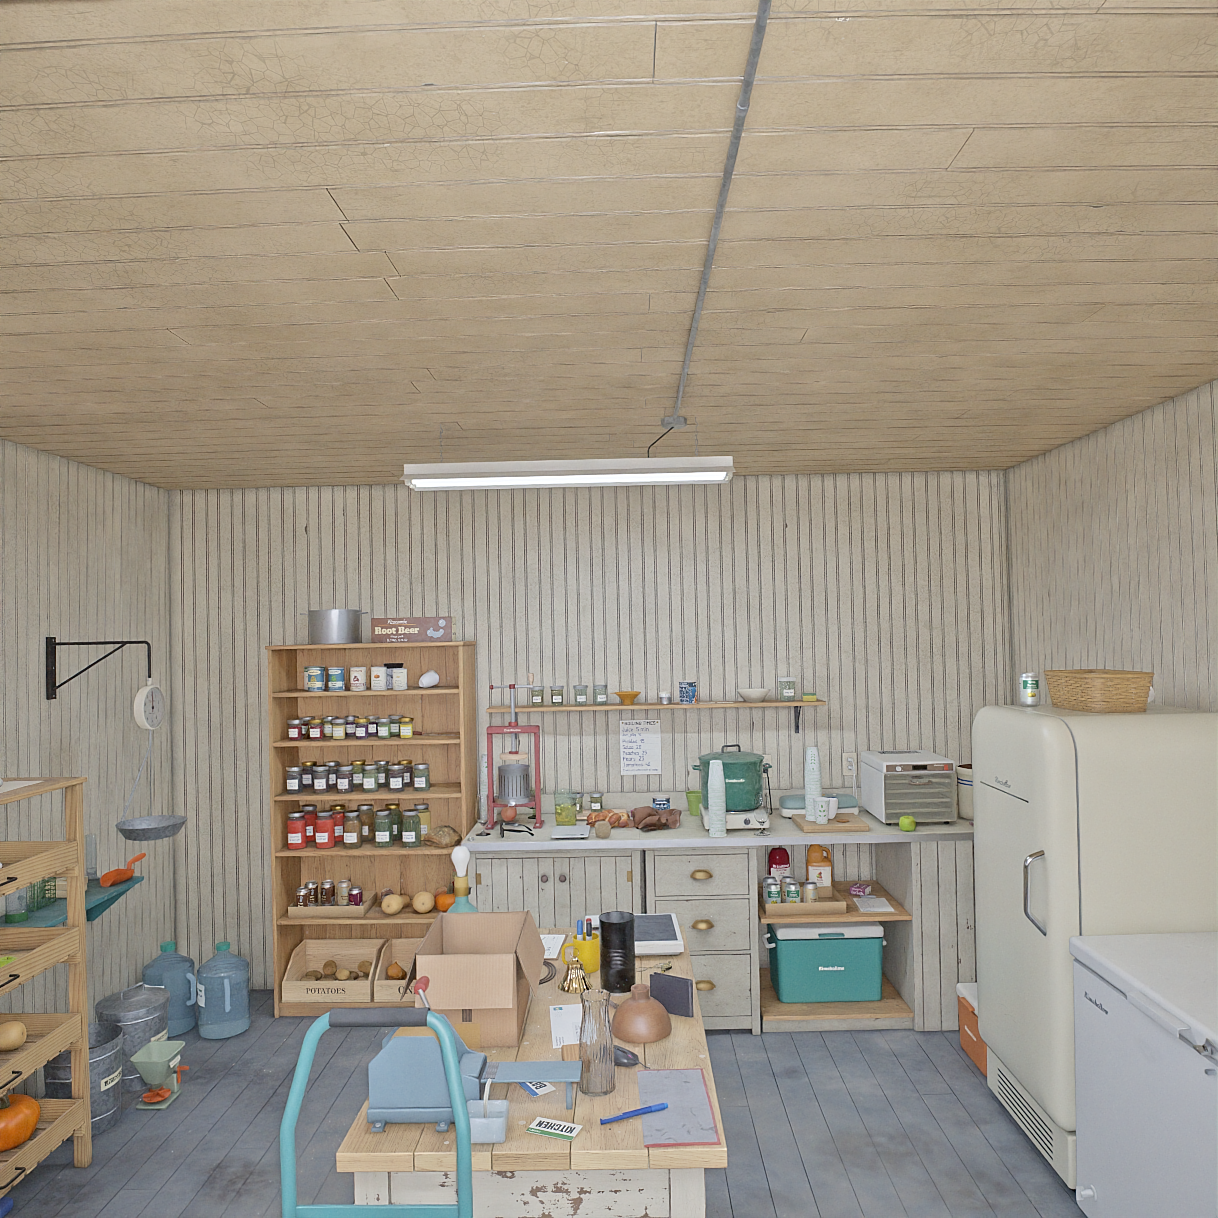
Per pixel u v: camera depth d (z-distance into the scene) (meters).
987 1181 2.857
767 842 3.948
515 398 3.012
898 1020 3.987
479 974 2.092
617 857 3.990
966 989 3.751
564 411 3.196
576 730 4.605
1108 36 1.188
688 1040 2.125
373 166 1.493
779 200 1.648
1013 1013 3.040
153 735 4.451
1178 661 3.177
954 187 1.607
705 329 2.356
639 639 4.611
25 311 2.094
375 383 2.789
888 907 4.090
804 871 4.575
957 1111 3.285
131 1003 3.591
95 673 3.968
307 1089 3.557
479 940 2.426
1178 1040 2.157
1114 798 2.763
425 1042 1.785
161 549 4.568
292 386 2.797
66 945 2.964
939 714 4.583
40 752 3.575
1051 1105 2.782
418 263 1.894
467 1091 1.782
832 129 1.415
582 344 2.461
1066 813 2.763
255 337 2.328
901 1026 3.987
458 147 1.442
